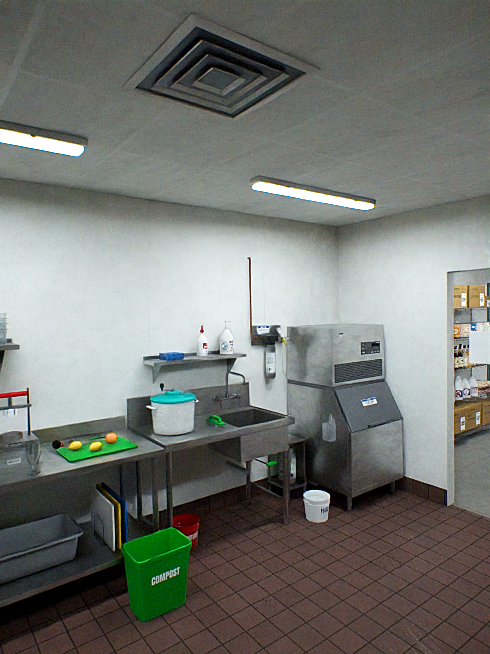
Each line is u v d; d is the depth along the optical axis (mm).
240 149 2538
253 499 4288
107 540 2990
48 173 2920
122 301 3519
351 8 1365
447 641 2449
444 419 4072
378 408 4226
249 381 4288
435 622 2595
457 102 2008
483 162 2858
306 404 4334
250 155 2639
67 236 3263
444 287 4027
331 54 1608
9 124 2125
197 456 3955
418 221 4208
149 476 3684
